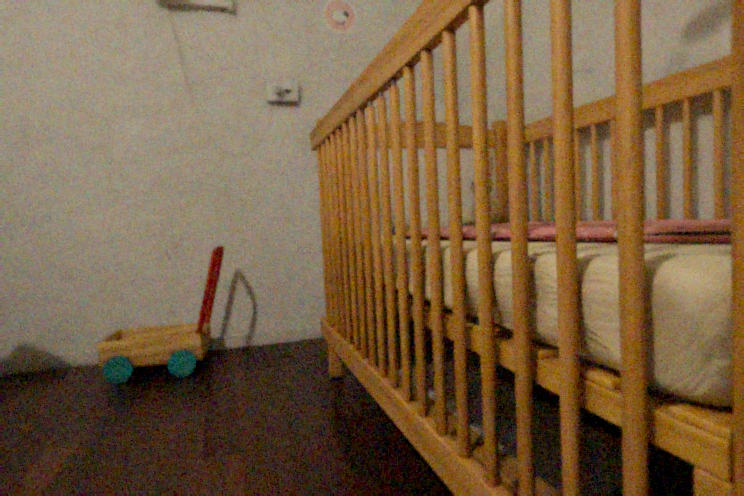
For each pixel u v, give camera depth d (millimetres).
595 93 1499
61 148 1999
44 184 1987
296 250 2279
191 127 2131
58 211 2005
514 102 508
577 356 450
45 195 1990
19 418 1496
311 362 1932
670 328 368
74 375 1916
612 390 434
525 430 528
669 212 1274
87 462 1188
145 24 2064
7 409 1579
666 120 1266
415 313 818
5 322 1971
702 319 342
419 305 814
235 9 2157
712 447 342
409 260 899
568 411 454
